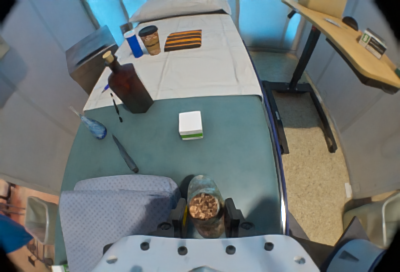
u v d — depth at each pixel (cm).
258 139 33.5
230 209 11.1
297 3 53.6
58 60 85.6
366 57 26.8
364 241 15.4
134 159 34.9
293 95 118.0
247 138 34.0
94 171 34.6
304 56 80.7
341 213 65.8
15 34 38.3
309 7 48.6
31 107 66.4
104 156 36.3
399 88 22.6
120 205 26.3
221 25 64.3
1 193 102.7
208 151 33.7
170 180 28.3
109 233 24.3
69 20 84.0
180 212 11.0
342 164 82.0
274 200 26.8
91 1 92.7
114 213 26.0
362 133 64.7
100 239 23.5
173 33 62.3
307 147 94.1
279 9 103.8
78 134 41.6
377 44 23.7
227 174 30.7
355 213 53.4
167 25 72.1
